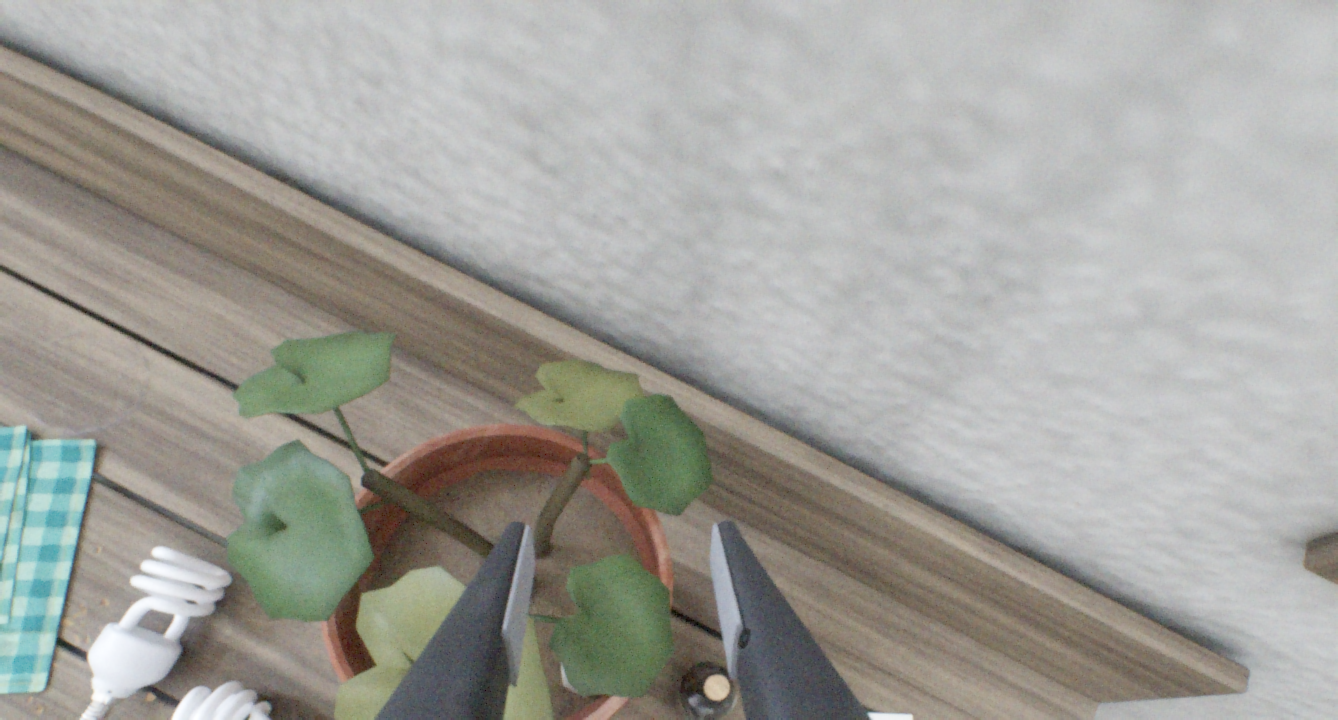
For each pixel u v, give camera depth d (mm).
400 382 527
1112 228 218
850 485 405
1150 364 258
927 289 275
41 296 512
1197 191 197
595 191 313
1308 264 201
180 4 329
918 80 205
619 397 330
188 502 483
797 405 397
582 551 375
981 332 283
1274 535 309
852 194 252
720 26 218
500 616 110
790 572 523
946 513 428
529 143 304
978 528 426
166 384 505
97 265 524
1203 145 186
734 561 127
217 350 517
